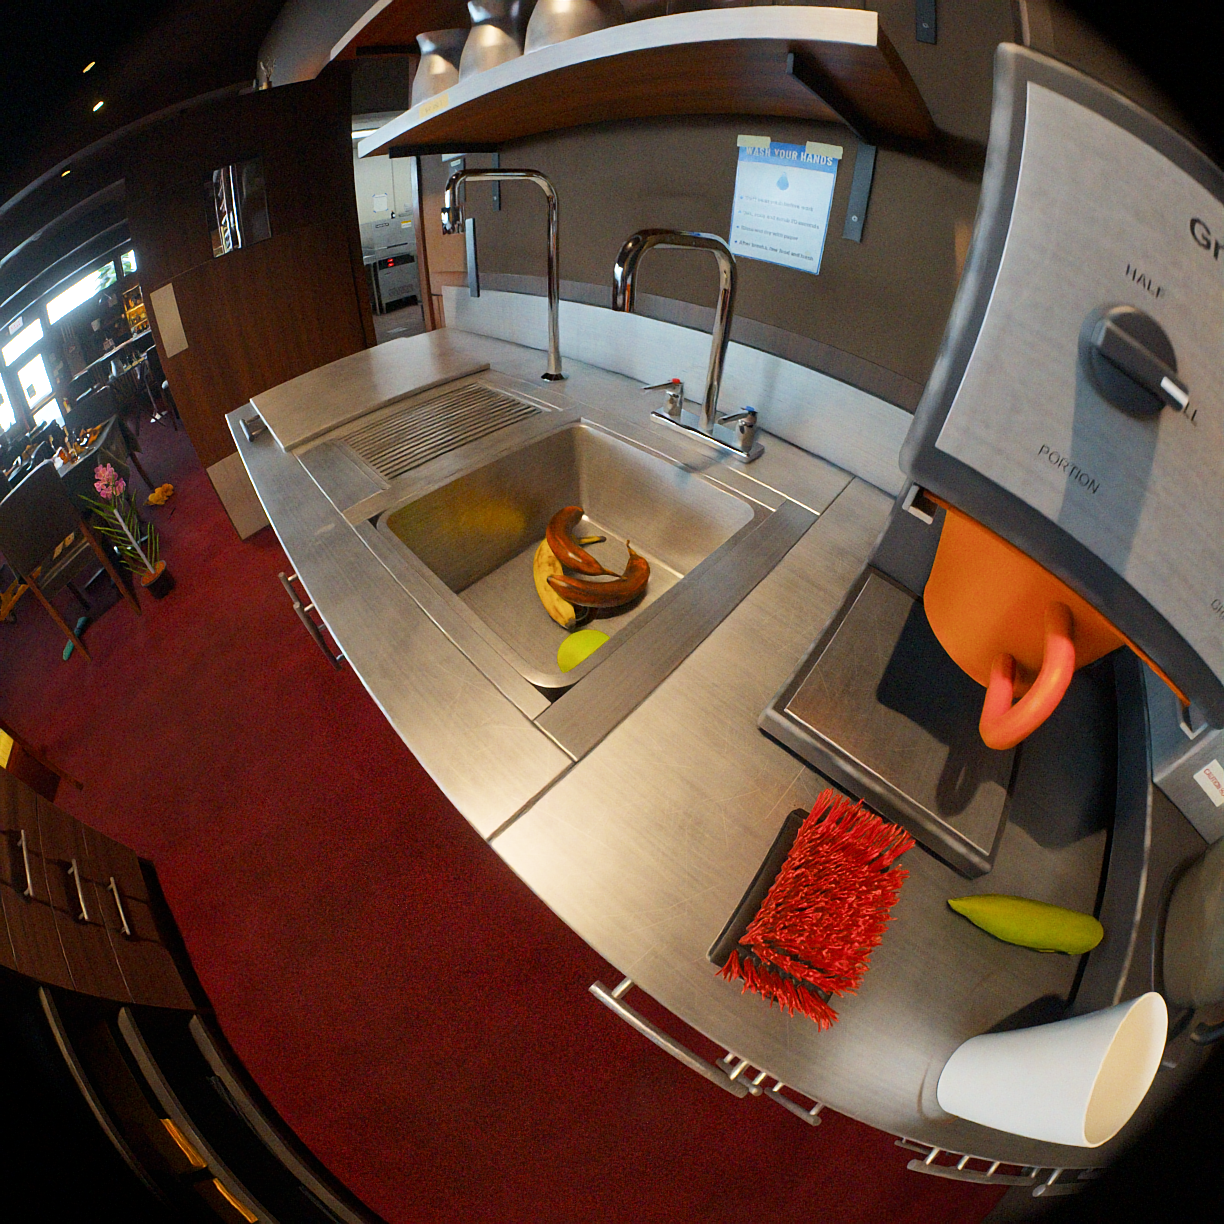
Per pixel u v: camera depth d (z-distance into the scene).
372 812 1.046
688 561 0.625
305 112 0.748
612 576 0.643
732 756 0.298
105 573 1.561
